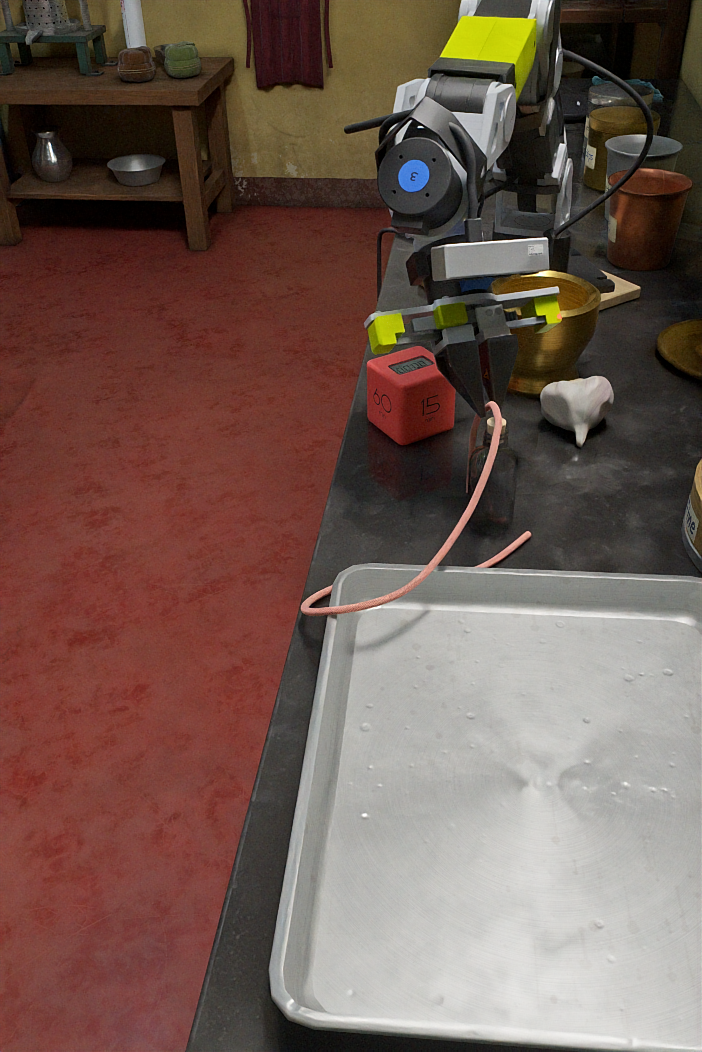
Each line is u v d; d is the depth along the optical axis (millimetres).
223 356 2966
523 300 795
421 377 900
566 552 790
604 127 1466
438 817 585
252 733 1749
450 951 516
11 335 3121
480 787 602
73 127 3997
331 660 657
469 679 676
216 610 2022
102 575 2123
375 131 3854
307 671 688
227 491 2375
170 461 2491
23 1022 1339
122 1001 1359
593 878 549
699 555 763
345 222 3905
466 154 708
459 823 581
